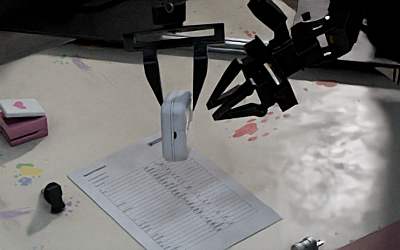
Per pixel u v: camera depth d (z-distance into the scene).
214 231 1.829
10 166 1.995
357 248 1.770
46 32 2.261
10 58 3.422
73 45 2.271
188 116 1.758
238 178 1.925
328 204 1.859
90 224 1.865
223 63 2.185
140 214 1.873
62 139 2.042
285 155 1.962
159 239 1.824
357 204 1.854
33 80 2.189
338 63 2.156
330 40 1.737
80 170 1.970
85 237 1.842
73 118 2.087
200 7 2.343
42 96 2.147
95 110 2.101
